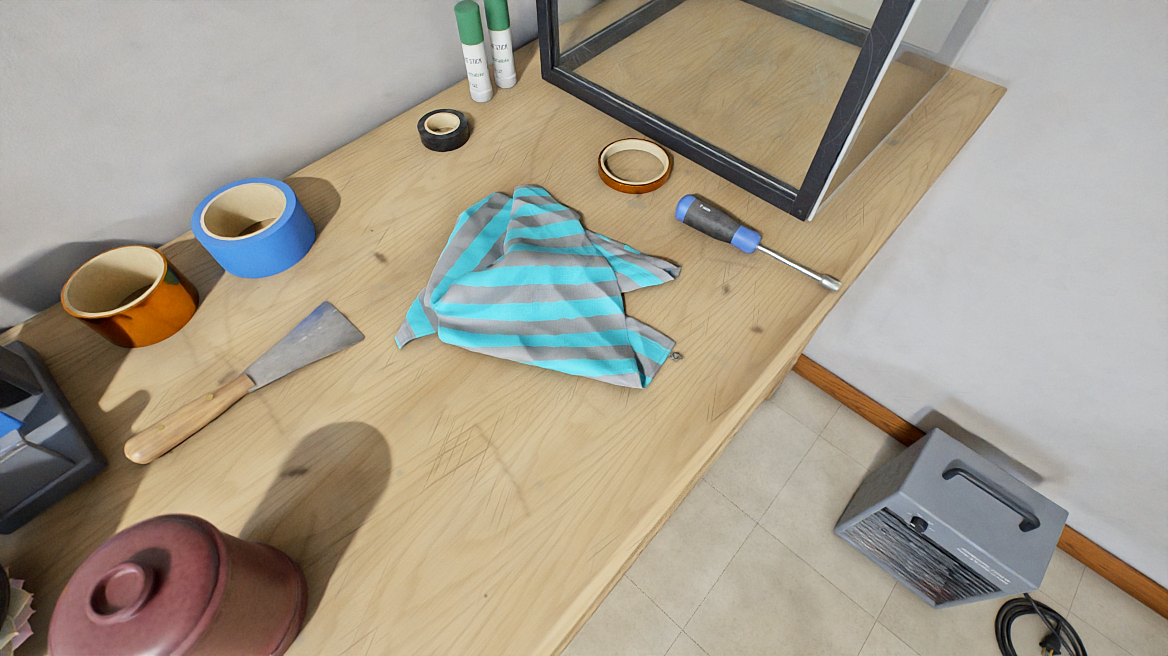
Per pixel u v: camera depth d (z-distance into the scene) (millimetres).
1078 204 816
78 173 500
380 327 523
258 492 434
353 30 613
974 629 1168
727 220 568
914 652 1144
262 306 537
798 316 531
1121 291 850
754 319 528
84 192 512
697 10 863
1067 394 1018
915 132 691
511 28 781
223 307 536
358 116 678
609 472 443
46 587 396
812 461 1375
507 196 615
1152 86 684
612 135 687
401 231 594
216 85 542
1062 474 1137
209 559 299
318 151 664
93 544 412
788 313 533
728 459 1378
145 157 532
